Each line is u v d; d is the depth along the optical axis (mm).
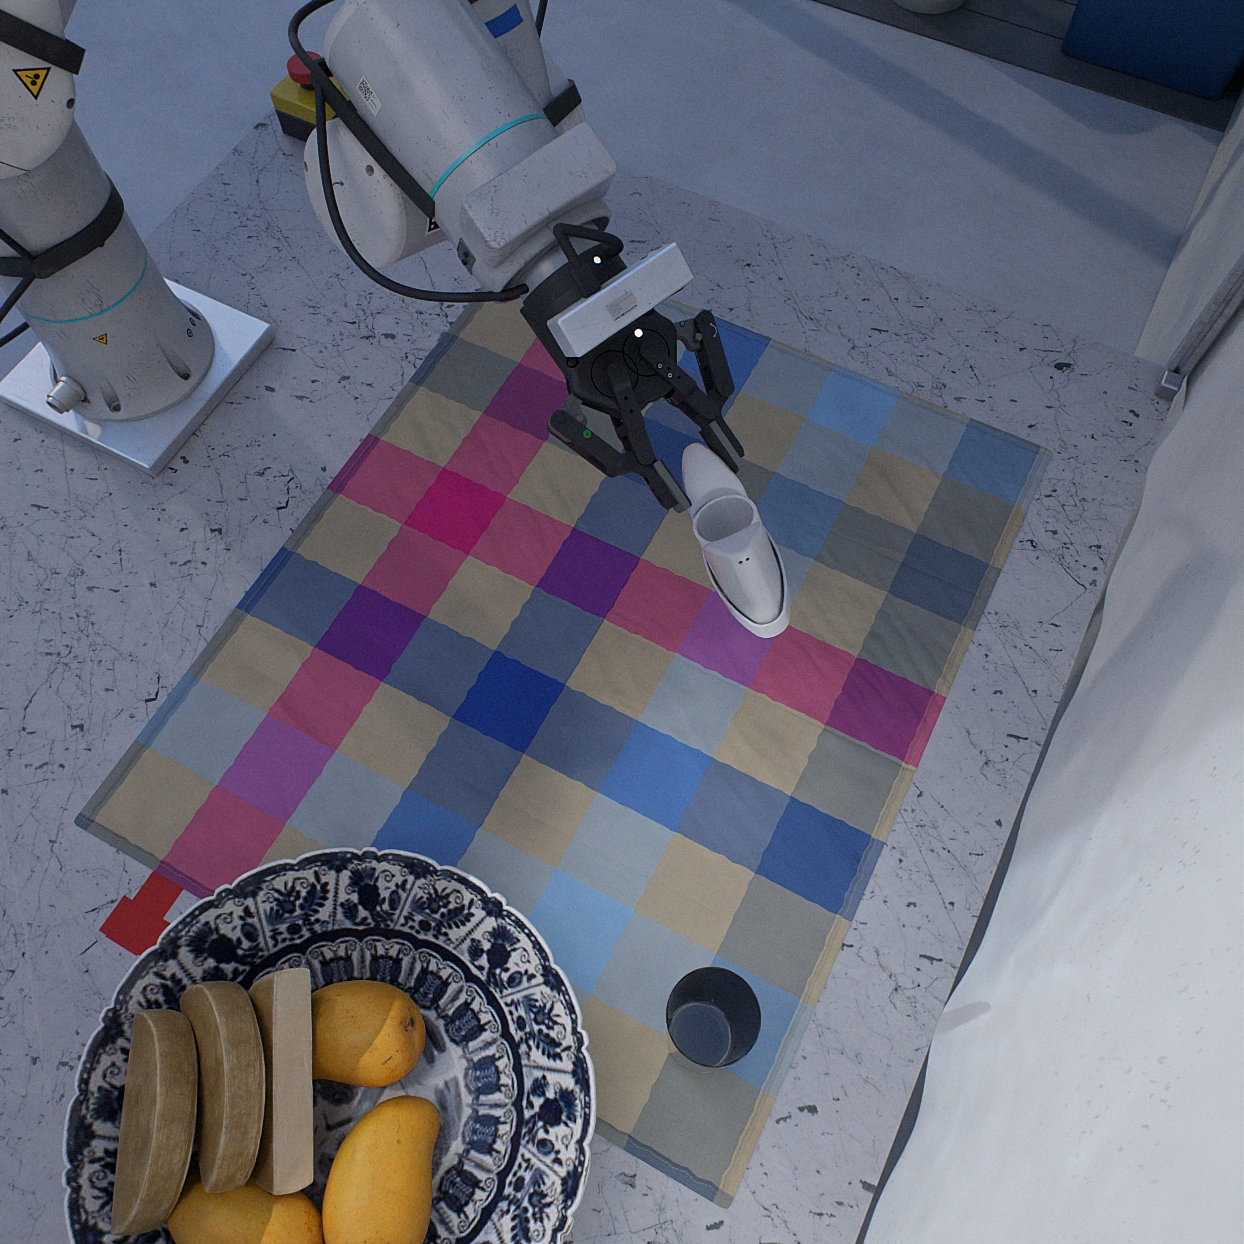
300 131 1200
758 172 2436
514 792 876
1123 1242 383
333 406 1050
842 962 815
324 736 899
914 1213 648
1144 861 553
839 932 824
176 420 1022
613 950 820
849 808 867
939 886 840
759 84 2565
